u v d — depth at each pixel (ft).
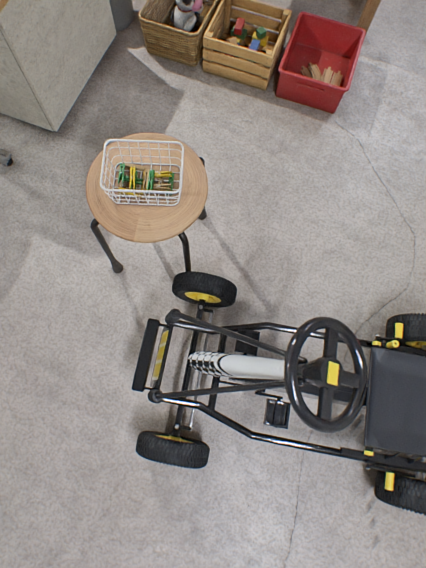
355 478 4.547
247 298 5.157
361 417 4.743
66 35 5.094
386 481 3.882
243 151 5.800
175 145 4.107
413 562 4.307
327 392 2.863
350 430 4.700
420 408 3.881
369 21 5.983
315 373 2.872
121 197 3.930
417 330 4.291
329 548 4.337
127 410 4.748
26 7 4.277
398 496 3.865
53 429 4.681
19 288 5.176
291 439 4.205
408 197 5.600
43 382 4.836
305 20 5.988
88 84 6.127
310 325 2.853
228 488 4.512
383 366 3.960
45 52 4.842
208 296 4.736
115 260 4.939
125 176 3.905
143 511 4.436
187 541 4.352
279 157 5.775
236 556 4.311
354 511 4.446
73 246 5.351
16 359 4.913
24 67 4.599
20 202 5.535
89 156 5.756
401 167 5.741
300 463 4.592
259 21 6.068
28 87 4.916
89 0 5.261
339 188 5.634
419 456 3.782
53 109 5.432
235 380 4.159
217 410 4.755
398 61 6.312
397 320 4.497
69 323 5.047
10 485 4.499
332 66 6.248
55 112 5.500
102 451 4.616
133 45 6.357
